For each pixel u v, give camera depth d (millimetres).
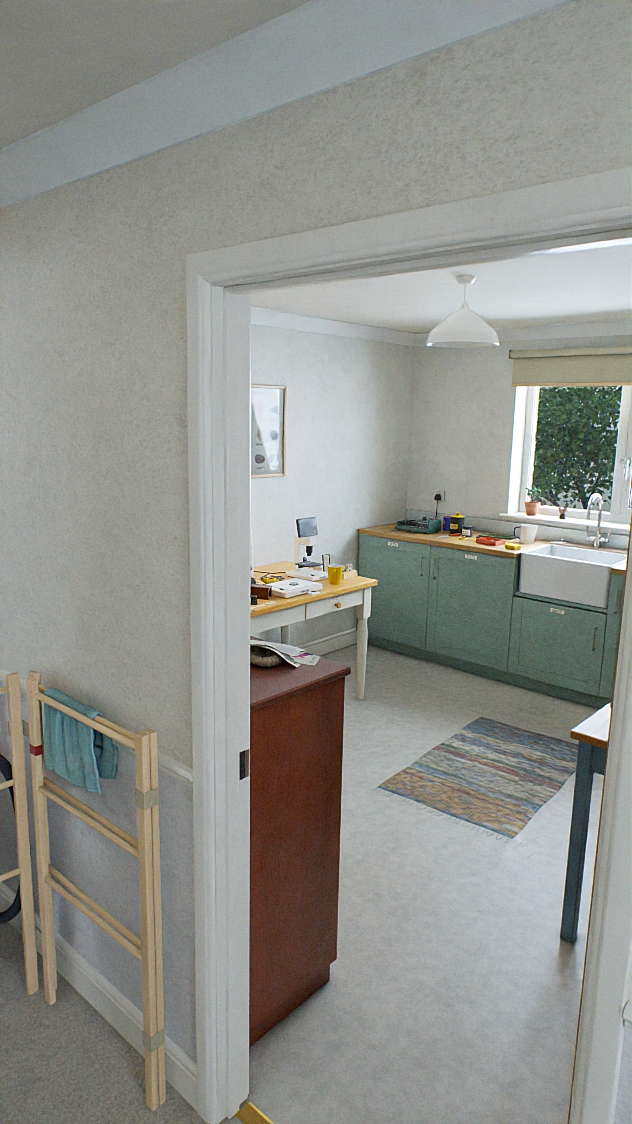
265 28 1165
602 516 5069
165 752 1783
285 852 2044
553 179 980
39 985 2274
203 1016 1791
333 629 5501
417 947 2469
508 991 2288
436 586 5118
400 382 5666
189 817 1751
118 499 1775
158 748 1801
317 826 2135
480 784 3557
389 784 3541
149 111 1444
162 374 1597
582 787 2396
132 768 1895
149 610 1749
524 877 2855
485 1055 2057
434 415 5671
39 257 1871
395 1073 1996
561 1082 1979
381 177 1159
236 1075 1851
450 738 4063
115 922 1934
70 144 1636
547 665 4639
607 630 4347
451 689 4791
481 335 3176
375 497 5645
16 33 1213
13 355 2028
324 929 2237
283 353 4709
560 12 946
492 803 3385
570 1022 2175
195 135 1416
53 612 2069
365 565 5525
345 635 5600
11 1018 2150
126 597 1808
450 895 2739
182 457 1588
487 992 2282
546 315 4471
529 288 3538
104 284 1697
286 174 1288
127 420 1707
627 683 988
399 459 5802
